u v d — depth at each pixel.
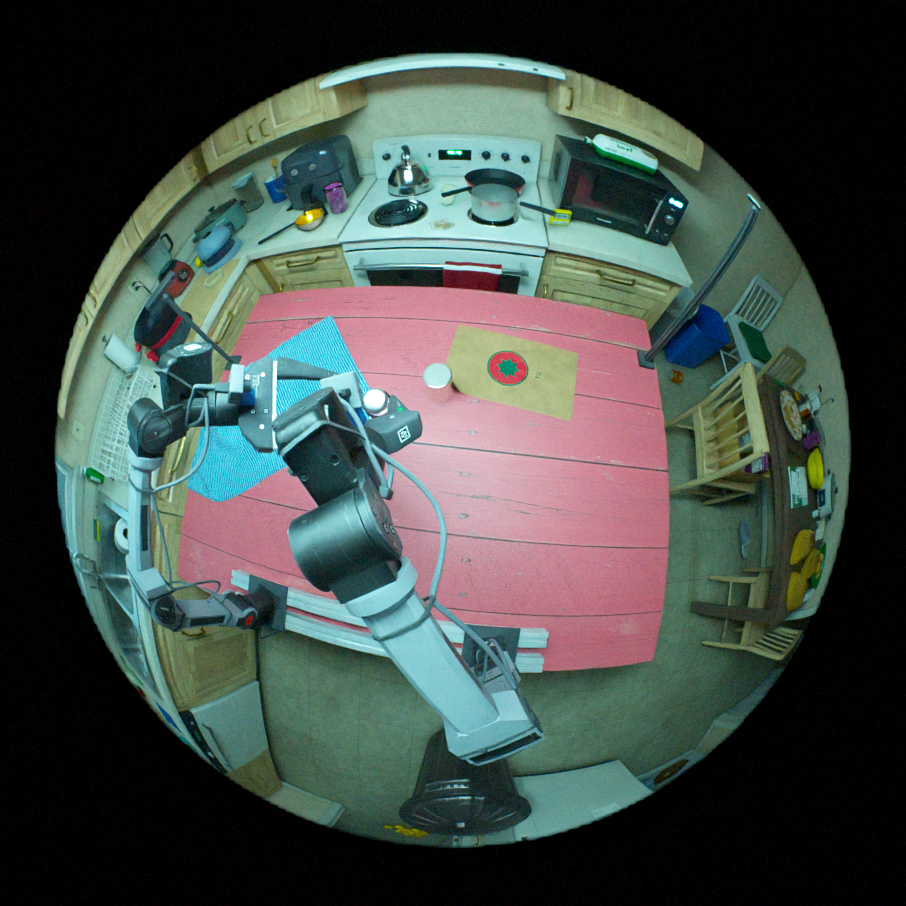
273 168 0.940
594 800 0.558
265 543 0.728
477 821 0.439
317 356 0.886
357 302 0.951
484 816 0.462
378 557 0.171
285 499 0.763
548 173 1.008
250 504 0.760
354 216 0.967
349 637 0.622
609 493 0.745
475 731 0.190
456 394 0.836
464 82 0.536
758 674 0.953
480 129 0.831
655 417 0.803
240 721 0.854
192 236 0.969
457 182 1.031
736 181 0.412
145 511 0.246
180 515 0.851
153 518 0.691
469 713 0.189
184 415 0.288
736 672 1.061
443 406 0.827
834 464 0.610
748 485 1.050
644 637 0.625
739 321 1.356
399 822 0.824
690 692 1.103
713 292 1.381
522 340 0.882
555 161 0.835
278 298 0.986
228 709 0.809
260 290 1.142
